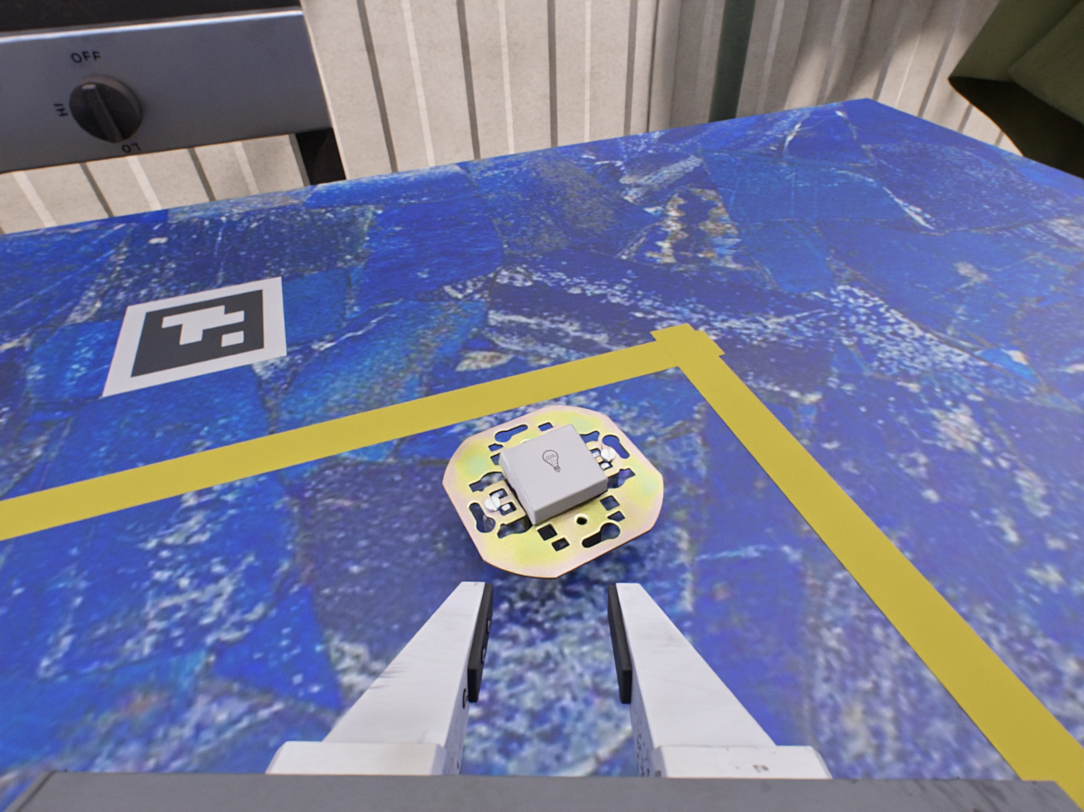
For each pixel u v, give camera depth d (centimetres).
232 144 120.7
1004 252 38.0
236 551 22.9
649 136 55.3
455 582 21.6
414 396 29.2
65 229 44.1
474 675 11.9
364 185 48.6
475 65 126.9
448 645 12.2
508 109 135.3
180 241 42.1
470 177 49.3
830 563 21.8
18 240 42.9
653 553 22.3
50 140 52.3
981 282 35.4
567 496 20.5
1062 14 106.6
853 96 165.5
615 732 17.8
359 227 43.0
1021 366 29.7
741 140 53.9
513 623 20.4
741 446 26.2
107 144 53.9
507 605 20.9
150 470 26.0
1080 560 21.6
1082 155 141.1
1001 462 25.1
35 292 37.5
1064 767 16.8
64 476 25.9
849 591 20.9
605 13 130.1
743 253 38.7
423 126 131.1
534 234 41.5
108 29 49.1
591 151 52.9
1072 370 29.3
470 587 14.7
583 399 28.7
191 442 27.3
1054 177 46.2
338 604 21.1
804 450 25.9
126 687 19.1
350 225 43.3
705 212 43.3
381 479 25.3
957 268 36.7
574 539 20.0
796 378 29.5
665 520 23.4
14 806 6.7
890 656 19.2
